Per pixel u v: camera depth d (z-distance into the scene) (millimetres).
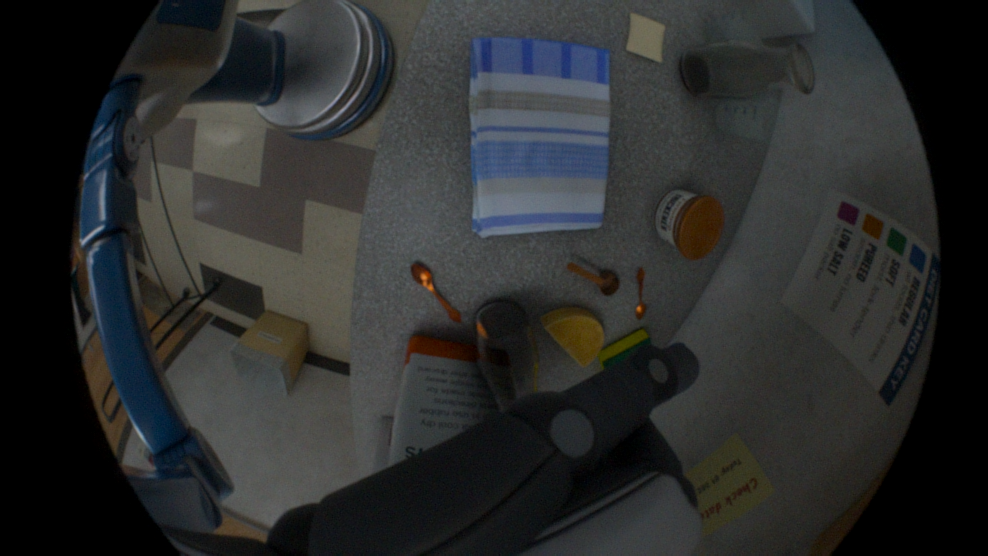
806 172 266
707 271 438
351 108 795
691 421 398
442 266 355
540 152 295
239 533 367
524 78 251
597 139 294
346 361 1540
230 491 153
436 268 355
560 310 404
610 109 282
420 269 349
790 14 159
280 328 1217
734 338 373
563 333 399
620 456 71
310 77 645
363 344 394
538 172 306
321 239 1179
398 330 390
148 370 113
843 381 155
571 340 409
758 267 356
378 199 303
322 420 1132
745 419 296
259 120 852
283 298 1278
